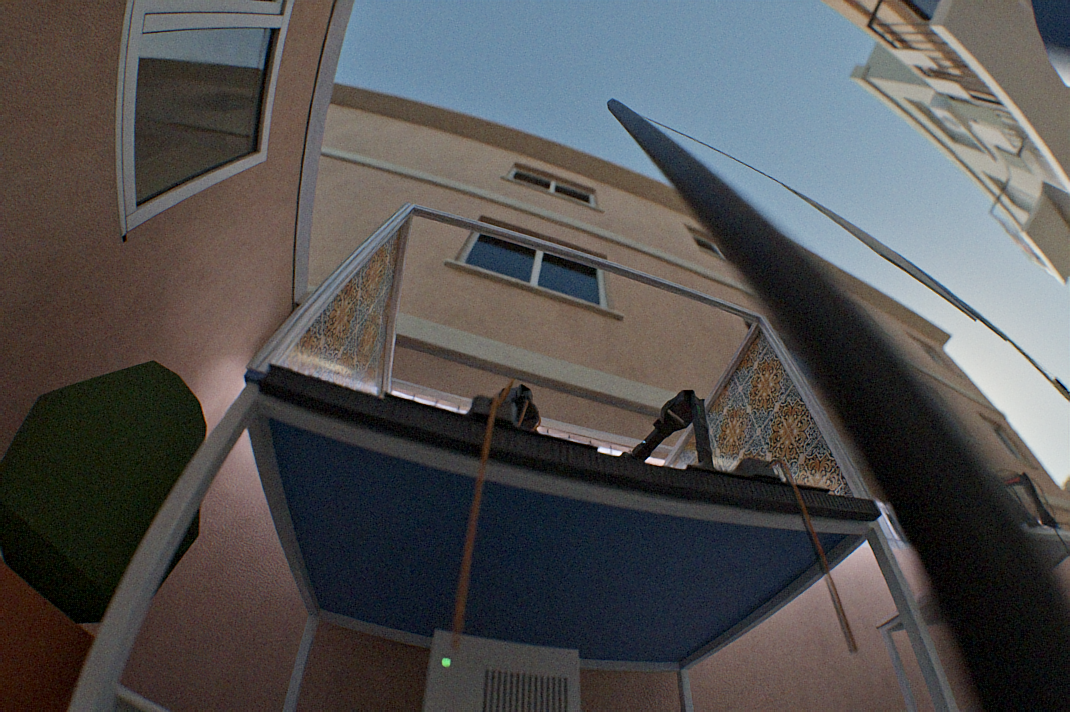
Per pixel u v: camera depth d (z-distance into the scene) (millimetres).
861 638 1912
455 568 953
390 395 699
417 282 3038
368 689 1081
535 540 882
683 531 887
